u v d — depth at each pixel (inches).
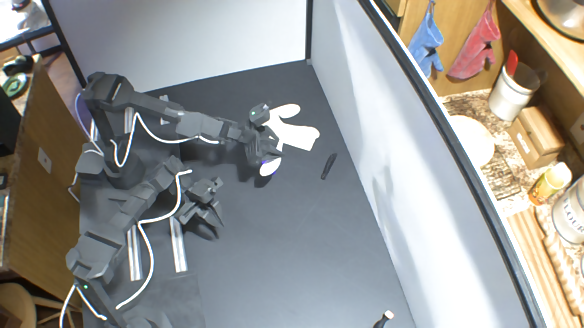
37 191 55.08
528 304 19.47
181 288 42.45
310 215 48.96
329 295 43.37
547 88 47.72
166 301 41.56
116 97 36.18
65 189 66.67
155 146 53.31
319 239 47.19
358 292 43.47
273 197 50.41
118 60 54.45
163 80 60.32
